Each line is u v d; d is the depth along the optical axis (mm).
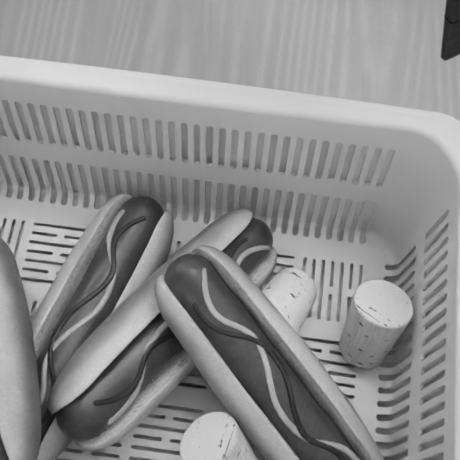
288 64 490
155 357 365
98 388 350
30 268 428
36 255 430
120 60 489
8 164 427
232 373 353
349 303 427
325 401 364
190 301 350
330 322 418
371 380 406
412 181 387
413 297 395
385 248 435
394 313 376
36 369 353
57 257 430
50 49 491
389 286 388
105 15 502
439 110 479
